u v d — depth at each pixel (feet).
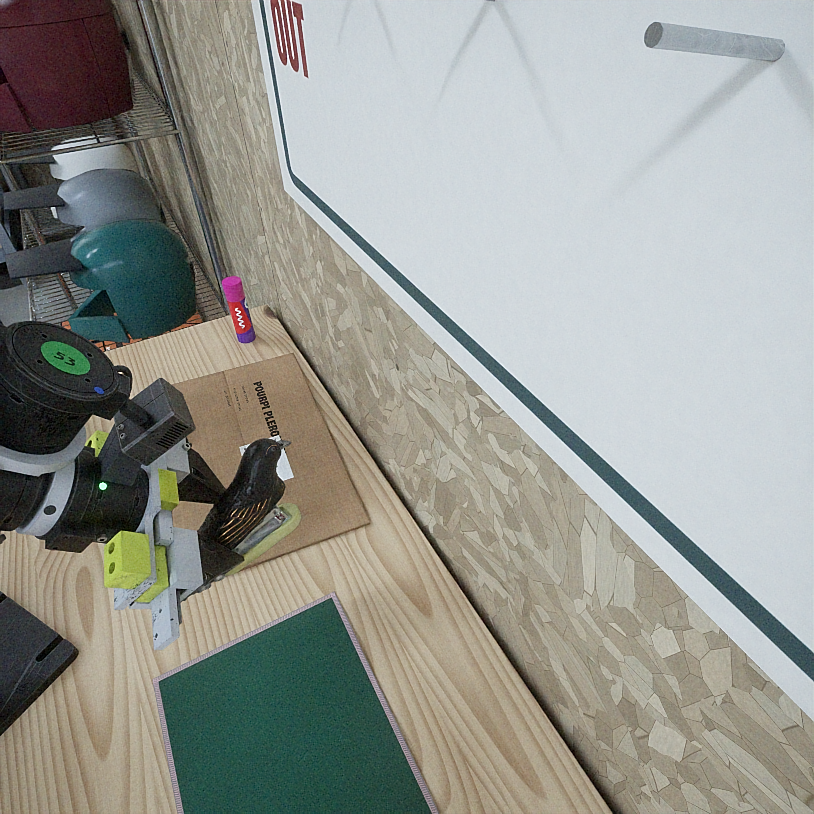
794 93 0.473
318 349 2.558
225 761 1.466
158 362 2.722
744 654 0.840
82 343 1.091
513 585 1.521
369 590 1.823
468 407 1.382
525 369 0.985
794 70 0.467
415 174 1.089
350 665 1.640
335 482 2.138
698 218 0.591
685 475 0.736
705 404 0.667
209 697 1.583
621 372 0.775
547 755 1.470
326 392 2.540
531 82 0.734
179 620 1.241
